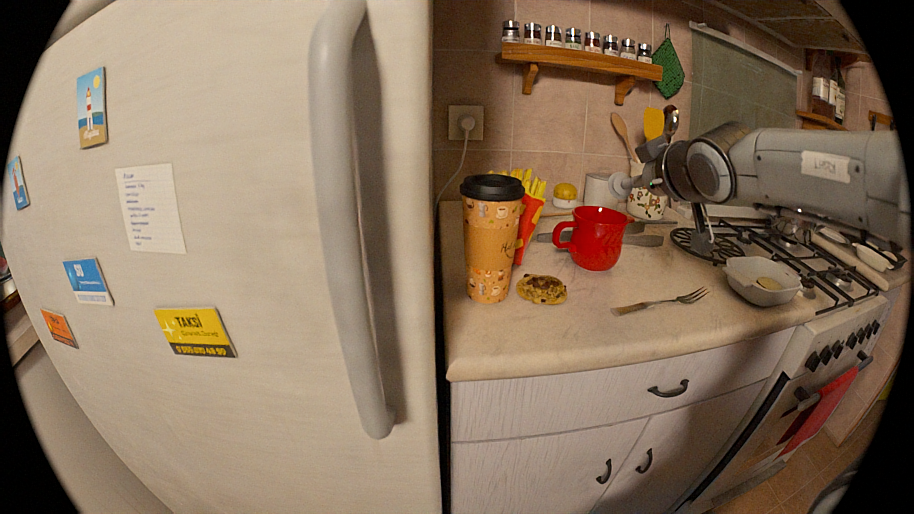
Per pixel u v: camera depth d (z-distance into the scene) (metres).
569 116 0.840
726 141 0.233
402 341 0.277
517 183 0.415
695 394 0.483
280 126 0.202
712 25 0.716
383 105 0.203
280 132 0.203
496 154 0.874
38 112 0.151
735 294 0.473
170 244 0.228
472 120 0.791
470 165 0.883
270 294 0.253
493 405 0.438
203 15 0.161
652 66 0.698
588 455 0.521
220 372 0.287
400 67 0.193
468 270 0.467
